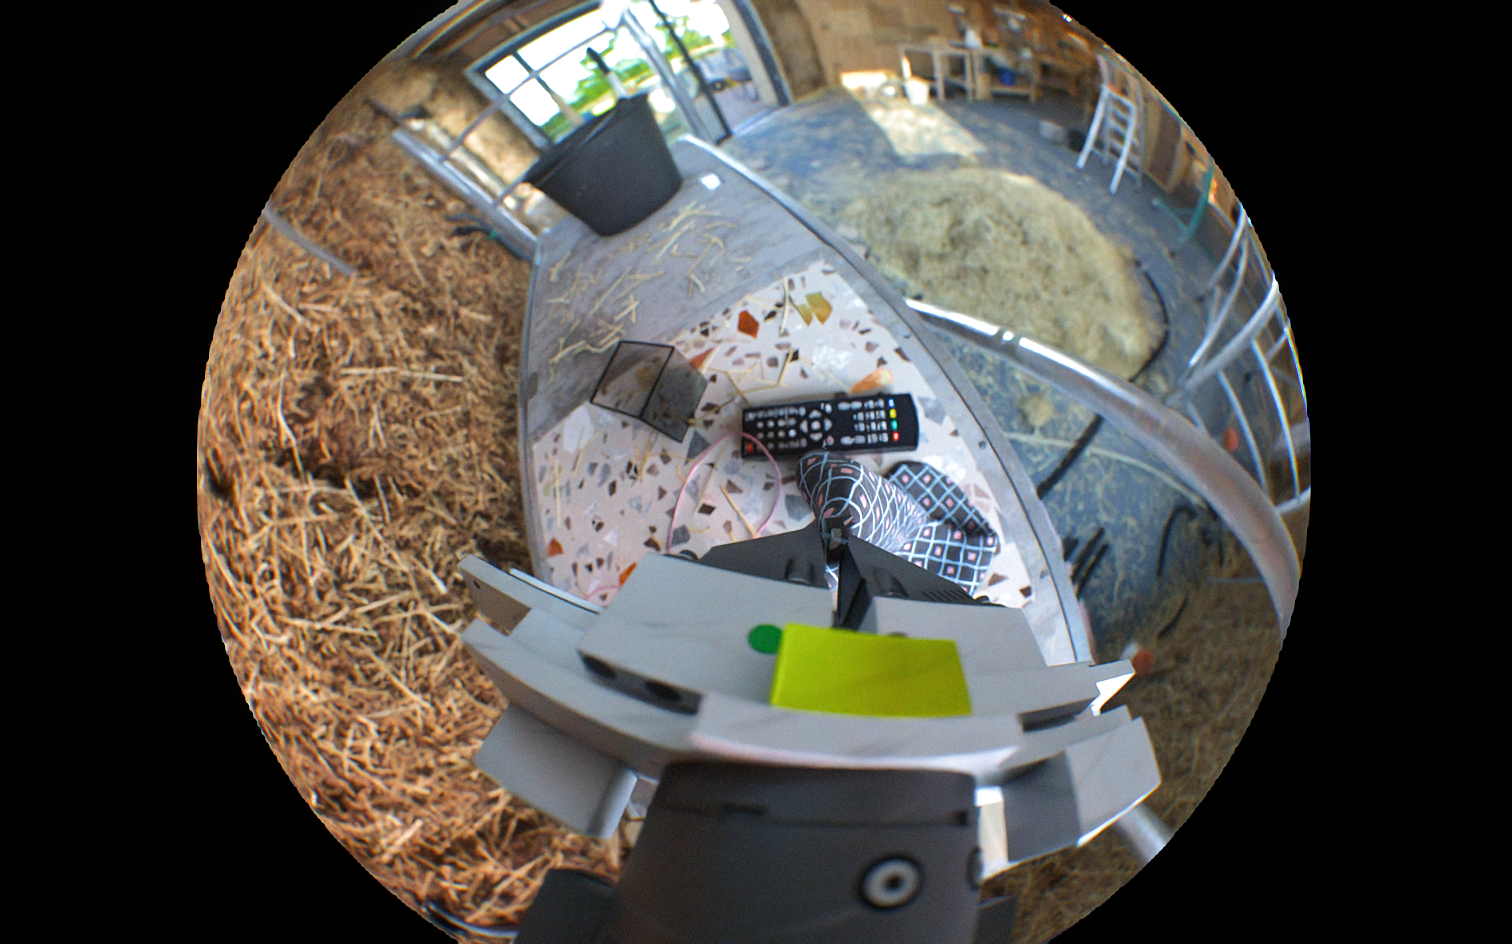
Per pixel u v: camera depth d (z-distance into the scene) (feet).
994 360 3.738
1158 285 2.461
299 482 0.406
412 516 1.093
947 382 0.923
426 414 1.293
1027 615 0.688
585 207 1.484
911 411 0.875
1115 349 2.655
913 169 4.971
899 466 0.902
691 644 0.170
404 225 1.198
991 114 4.710
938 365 0.949
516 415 2.234
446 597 1.068
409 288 1.306
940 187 3.921
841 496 0.440
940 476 0.855
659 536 1.123
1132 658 1.890
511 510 1.828
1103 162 2.830
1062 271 2.832
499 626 1.285
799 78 6.679
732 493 1.071
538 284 2.048
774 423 1.003
